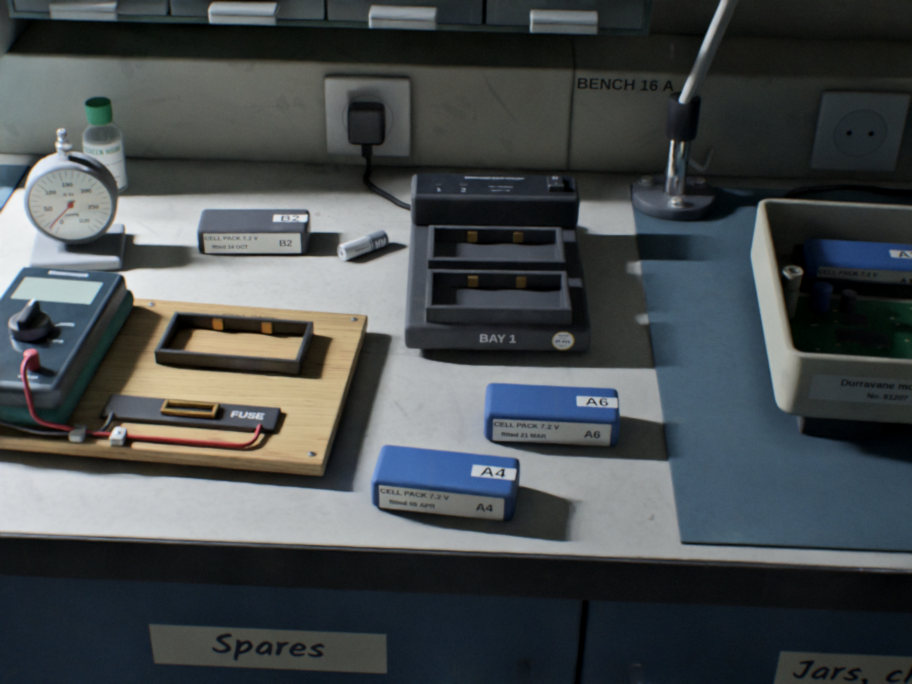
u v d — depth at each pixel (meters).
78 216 1.231
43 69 1.373
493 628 0.985
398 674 1.015
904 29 1.418
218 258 1.257
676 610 0.967
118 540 0.941
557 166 1.405
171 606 0.988
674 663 0.996
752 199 1.361
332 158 1.412
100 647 1.015
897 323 1.108
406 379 1.102
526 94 1.363
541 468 1.010
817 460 1.018
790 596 0.939
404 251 1.272
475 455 0.980
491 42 1.403
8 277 1.225
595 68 1.350
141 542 0.940
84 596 0.987
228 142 1.407
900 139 1.361
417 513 0.967
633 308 1.194
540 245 1.223
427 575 0.944
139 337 1.117
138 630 1.003
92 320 1.074
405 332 1.117
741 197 1.364
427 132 1.391
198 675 1.026
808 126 1.368
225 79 1.369
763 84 1.346
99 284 1.116
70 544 0.944
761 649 0.984
